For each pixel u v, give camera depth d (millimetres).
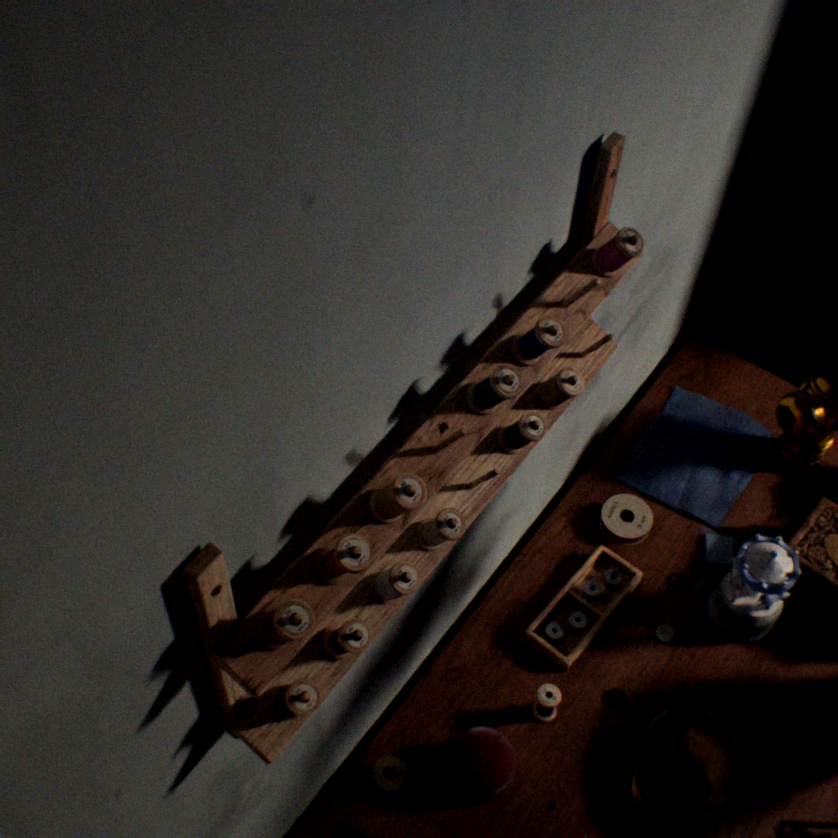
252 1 474
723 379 1537
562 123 829
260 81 506
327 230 622
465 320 867
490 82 698
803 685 1279
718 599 1301
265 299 604
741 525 1402
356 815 1182
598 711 1256
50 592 570
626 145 975
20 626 563
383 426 835
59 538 553
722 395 1521
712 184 1299
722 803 1181
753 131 1336
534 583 1347
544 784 1206
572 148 872
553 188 882
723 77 1114
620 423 1554
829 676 1286
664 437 1476
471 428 864
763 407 1511
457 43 638
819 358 1647
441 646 1333
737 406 1510
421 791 1199
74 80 414
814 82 1369
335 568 763
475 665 1284
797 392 1357
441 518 903
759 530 1398
